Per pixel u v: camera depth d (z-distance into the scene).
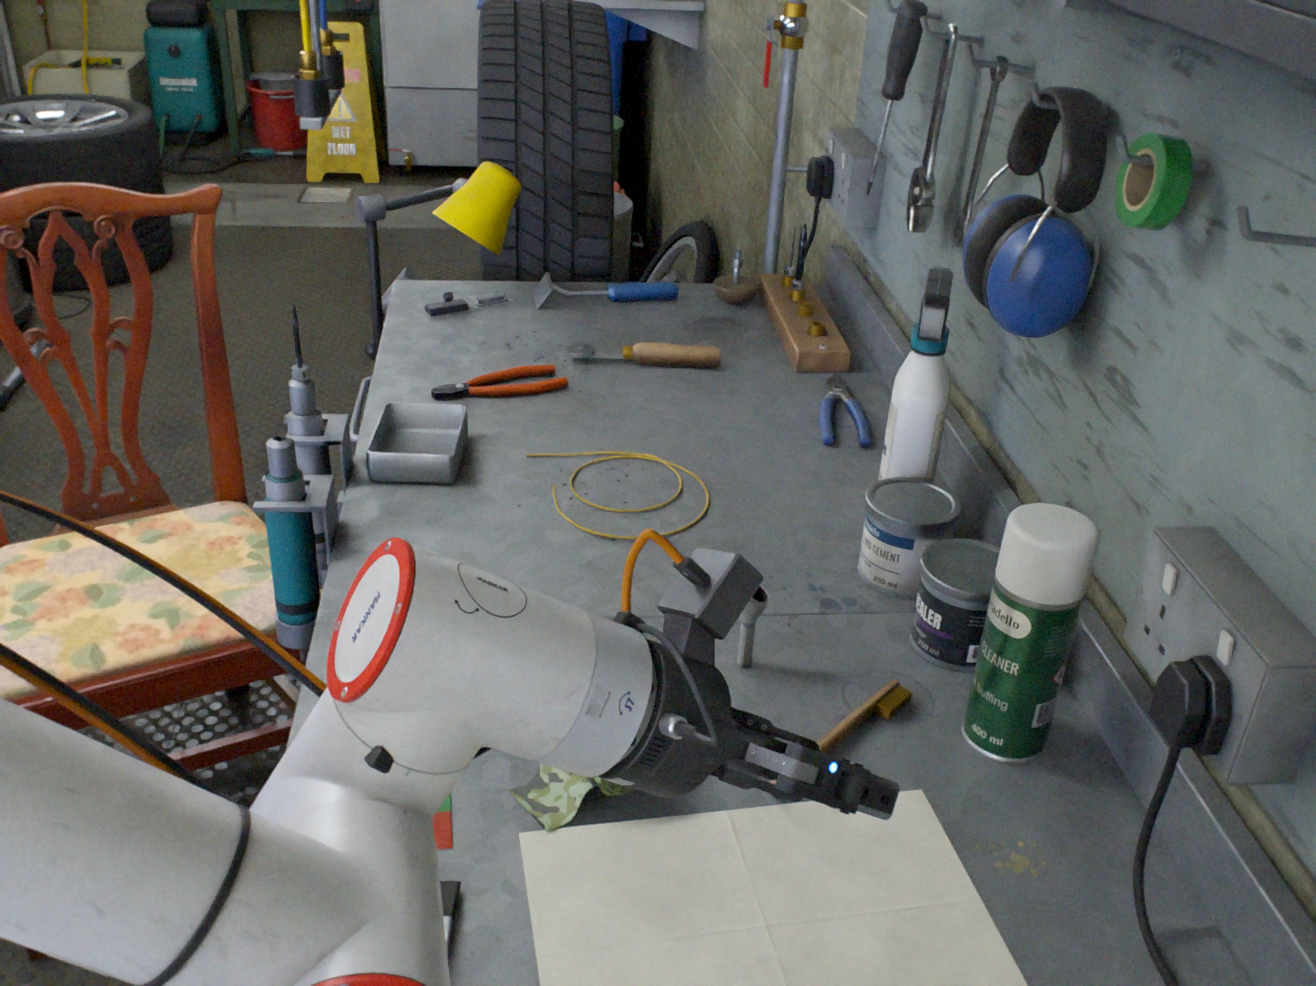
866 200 1.585
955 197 1.320
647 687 0.616
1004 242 0.997
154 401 3.429
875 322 1.603
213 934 0.478
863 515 1.277
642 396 1.497
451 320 1.674
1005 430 1.190
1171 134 0.885
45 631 1.730
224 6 5.286
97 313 1.910
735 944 0.796
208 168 5.331
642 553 1.194
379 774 0.583
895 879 0.850
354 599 0.604
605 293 1.749
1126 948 0.809
